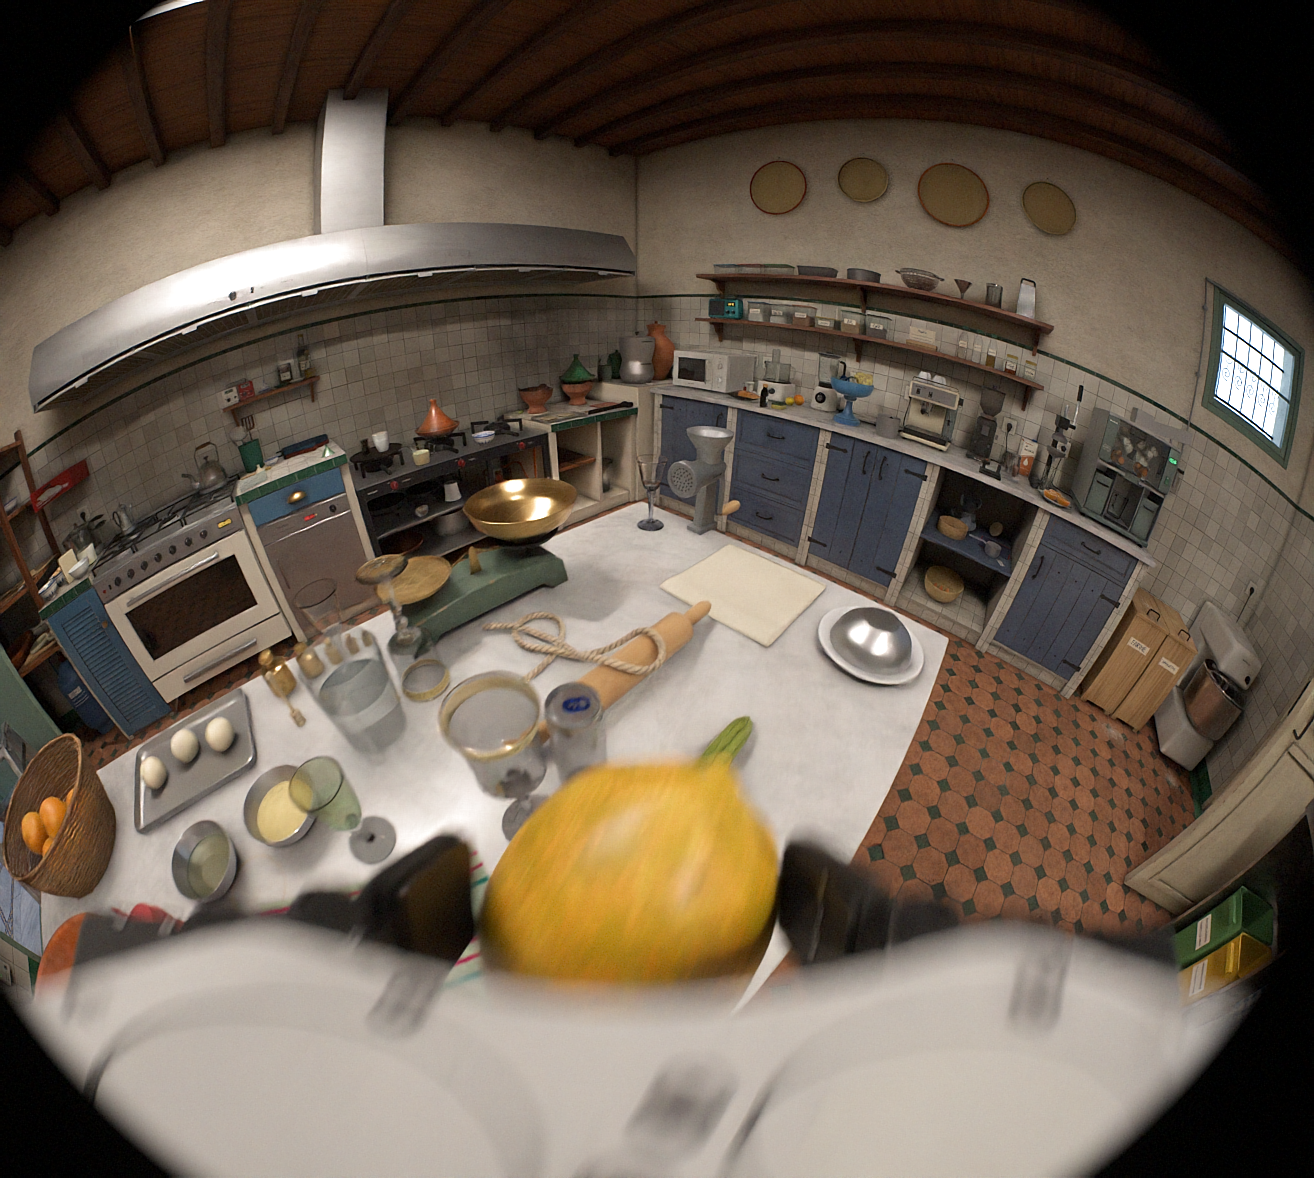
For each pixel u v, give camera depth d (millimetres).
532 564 770
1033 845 919
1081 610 1310
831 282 1931
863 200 1604
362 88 814
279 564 1605
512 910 72
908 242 1600
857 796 446
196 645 1365
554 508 816
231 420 1550
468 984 270
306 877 327
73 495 861
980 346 1513
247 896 279
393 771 474
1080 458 1355
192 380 1271
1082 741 1219
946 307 1657
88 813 192
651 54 977
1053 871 801
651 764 93
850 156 1485
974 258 1376
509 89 1226
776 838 413
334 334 1789
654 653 610
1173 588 1083
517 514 823
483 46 777
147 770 329
